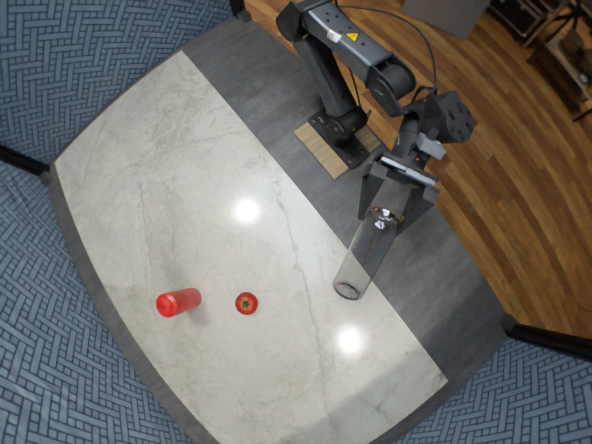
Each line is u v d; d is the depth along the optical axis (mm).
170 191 743
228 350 671
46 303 501
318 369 659
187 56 825
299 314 685
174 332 679
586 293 1303
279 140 762
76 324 565
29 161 660
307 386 652
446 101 317
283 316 684
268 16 1685
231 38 833
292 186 738
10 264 440
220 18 830
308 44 481
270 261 707
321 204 731
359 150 734
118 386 551
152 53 772
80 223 734
